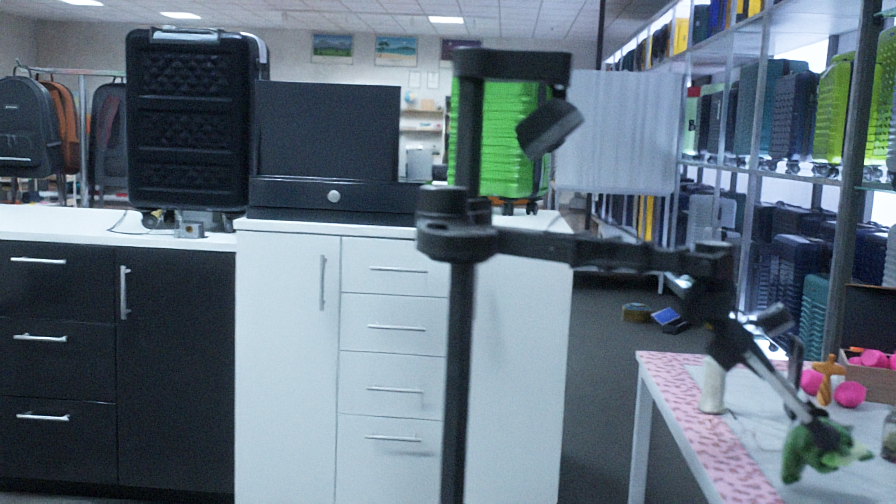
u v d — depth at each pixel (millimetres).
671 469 3126
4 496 2650
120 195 12168
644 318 5669
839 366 1722
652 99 6523
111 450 2578
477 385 2394
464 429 1505
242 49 2551
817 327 3696
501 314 2359
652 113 6540
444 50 15287
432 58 15327
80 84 3481
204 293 2484
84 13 14493
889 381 1774
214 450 2554
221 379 2519
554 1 11119
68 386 2557
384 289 2371
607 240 1241
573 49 15130
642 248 1209
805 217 4756
